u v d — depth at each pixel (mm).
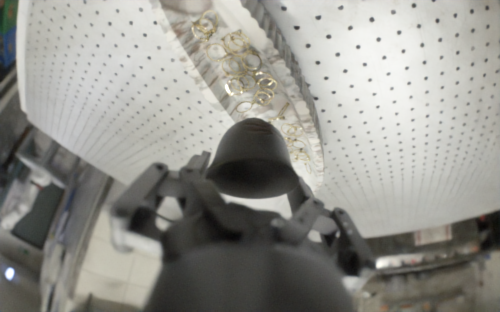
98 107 358
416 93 212
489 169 277
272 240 91
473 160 273
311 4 165
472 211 474
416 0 124
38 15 179
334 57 208
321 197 518
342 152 348
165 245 75
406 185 401
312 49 207
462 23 116
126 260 1237
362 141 313
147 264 1354
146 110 345
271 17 185
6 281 1491
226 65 196
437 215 531
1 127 1058
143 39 225
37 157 3481
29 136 1221
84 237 1069
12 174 2063
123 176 672
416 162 325
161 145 437
